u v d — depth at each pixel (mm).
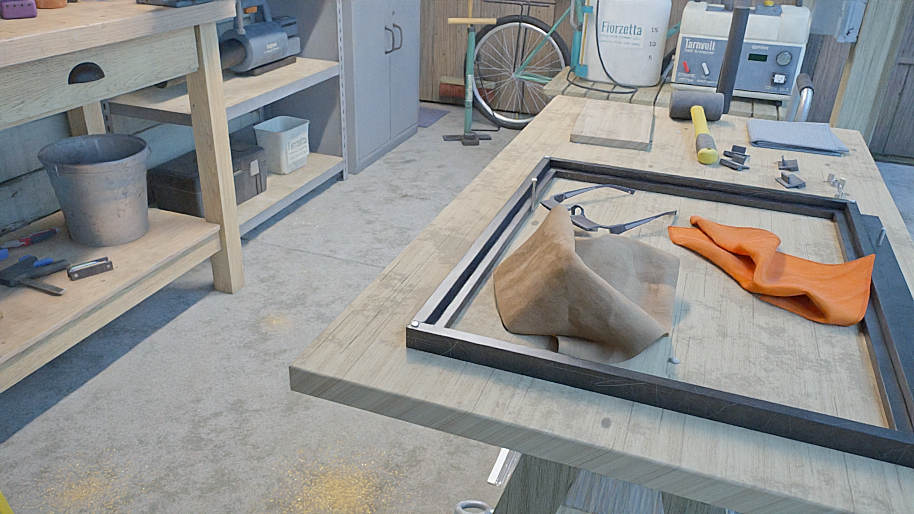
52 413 1774
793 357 713
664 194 1096
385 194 3123
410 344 701
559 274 707
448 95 4421
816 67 3716
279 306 2261
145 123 2609
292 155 3003
